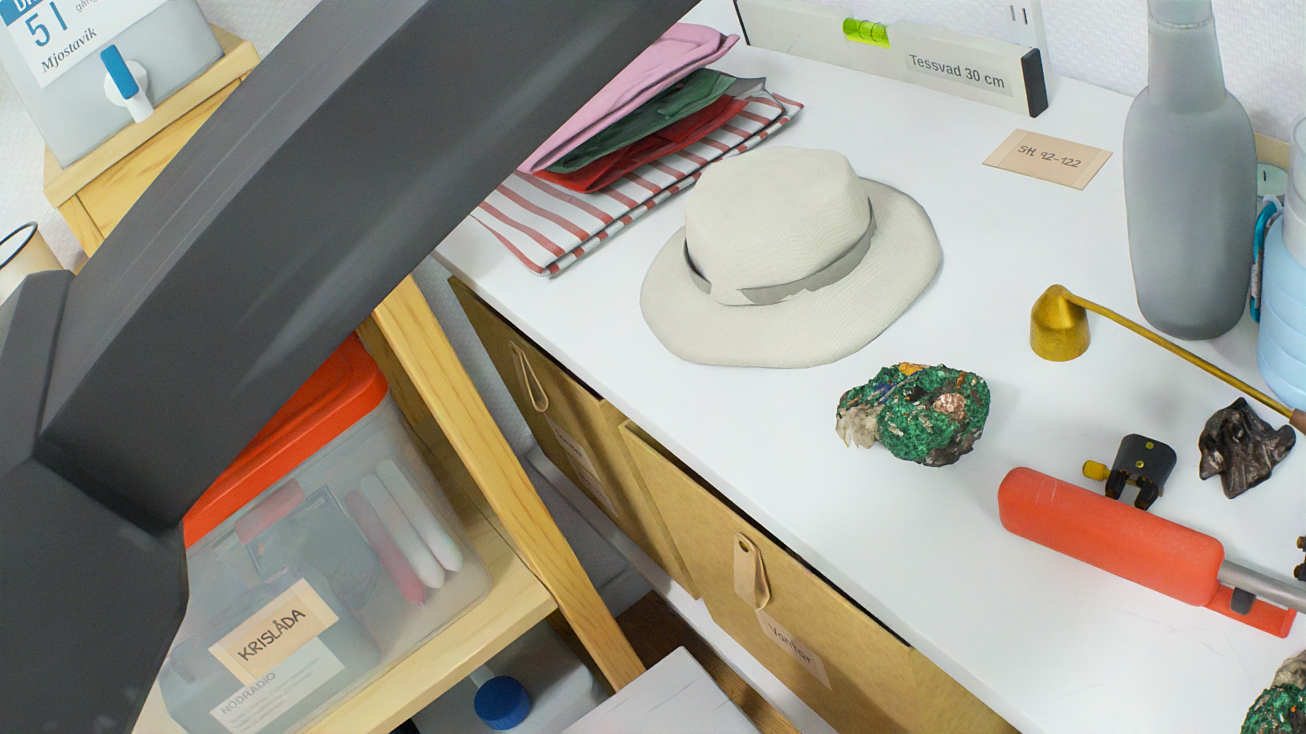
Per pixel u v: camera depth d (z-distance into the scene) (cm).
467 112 9.8
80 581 9.4
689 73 69.9
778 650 80.2
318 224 9.7
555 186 74.3
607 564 141.3
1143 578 35.7
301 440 68.8
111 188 65.1
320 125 9.2
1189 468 39.6
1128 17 58.7
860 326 53.1
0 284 70.2
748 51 84.7
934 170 62.3
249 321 9.9
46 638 9.0
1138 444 38.8
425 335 68.2
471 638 84.3
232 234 9.4
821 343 53.1
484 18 9.3
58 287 12.3
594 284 65.5
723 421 52.2
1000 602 38.8
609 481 95.9
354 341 75.4
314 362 10.5
